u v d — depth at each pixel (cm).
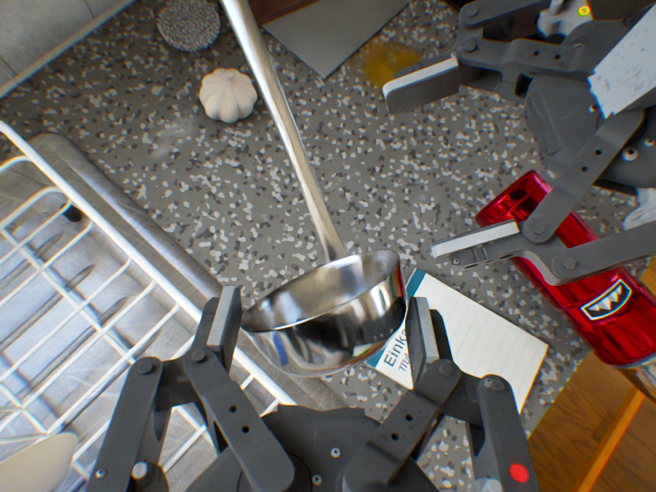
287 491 13.0
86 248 42.8
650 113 19.0
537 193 40.1
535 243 19.4
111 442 14.3
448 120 49.7
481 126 49.9
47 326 40.7
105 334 38.8
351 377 41.8
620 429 114.0
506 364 42.7
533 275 41.7
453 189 47.6
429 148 48.6
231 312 19.2
